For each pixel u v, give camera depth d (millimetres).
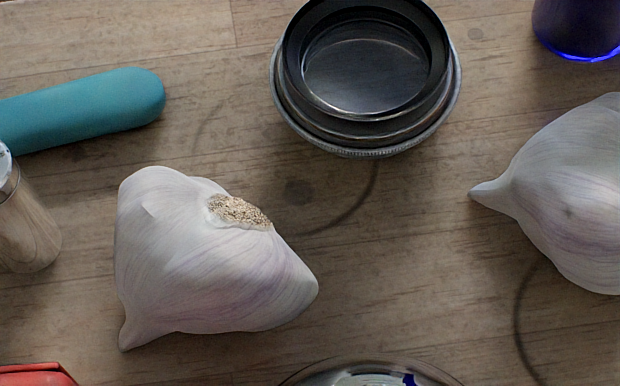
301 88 506
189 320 485
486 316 519
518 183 496
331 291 523
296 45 513
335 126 507
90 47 555
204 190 496
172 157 540
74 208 535
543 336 516
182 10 560
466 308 520
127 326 507
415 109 500
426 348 515
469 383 511
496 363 513
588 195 477
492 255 526
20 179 462
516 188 497
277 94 521
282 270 476
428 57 521
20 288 526
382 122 500
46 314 522
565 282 522
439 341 516
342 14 524
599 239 473
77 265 528
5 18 560
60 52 555
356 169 537
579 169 484
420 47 523
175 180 491
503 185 513
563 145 486
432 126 516
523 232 528
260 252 476
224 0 561
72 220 533
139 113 532
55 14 560
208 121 545
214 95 548
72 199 536
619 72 548
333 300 522
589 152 484
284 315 485
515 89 546
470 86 547
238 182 537
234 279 469
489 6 557
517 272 524
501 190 514
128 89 532
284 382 505
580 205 475
